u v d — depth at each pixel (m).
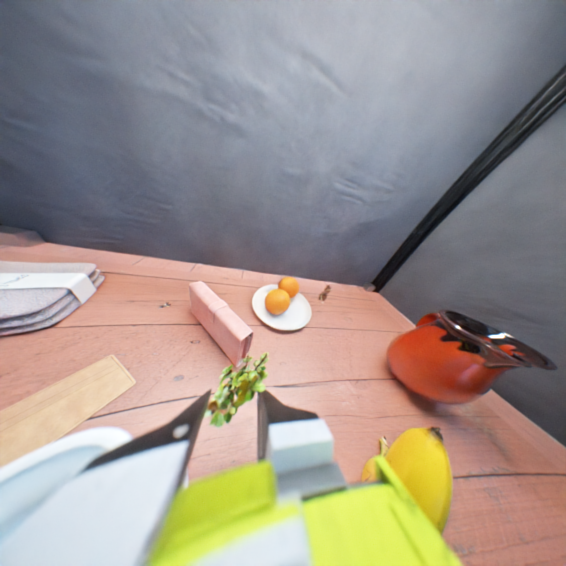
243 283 0.533
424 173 0.513
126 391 0.242
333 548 0.066
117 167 0.391
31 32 0.309
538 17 0.397
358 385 0.340
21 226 0.442
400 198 0.545
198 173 0.412
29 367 0.251
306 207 0.508
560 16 0.405
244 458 0.217
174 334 0.322
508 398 0.437
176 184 0.417
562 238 0.407
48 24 0.306
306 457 0.084
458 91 0.422
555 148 0.443
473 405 0.395
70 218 0.435
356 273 0.728
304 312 0.479
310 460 0.084
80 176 0.393
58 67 0.323
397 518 0.076
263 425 0.103
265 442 0.093
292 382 0.304
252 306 0.449
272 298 0.397
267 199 0.471
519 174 0.471
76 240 0.465
